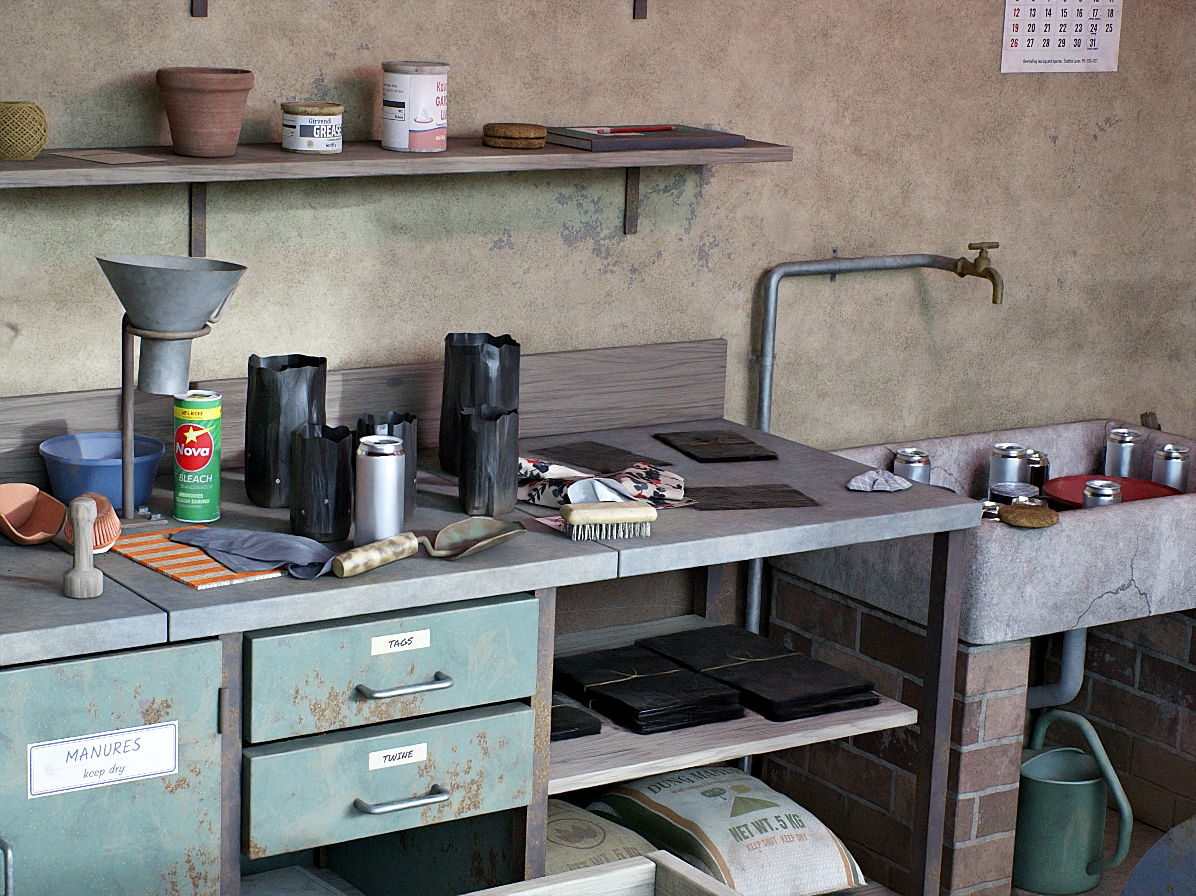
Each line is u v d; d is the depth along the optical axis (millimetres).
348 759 3380
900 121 4601
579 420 4300
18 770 3113
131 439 3574
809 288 4562
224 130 3659
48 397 3753
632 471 3924
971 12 4643
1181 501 4360
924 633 4264
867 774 4423
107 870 3211
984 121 4715
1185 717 4741
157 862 3249
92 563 3231
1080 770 4607
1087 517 4233
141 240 3818
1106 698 4908
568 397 4278
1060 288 4912
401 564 3444
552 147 4002
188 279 3334
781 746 3884
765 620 4663
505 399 3935
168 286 3336
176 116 3651
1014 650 4233
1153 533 4321
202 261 3510
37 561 3385
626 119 4266
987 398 4863
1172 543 4353
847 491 3966
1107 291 4986
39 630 3088
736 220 4439
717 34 4335
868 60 4531
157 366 3403
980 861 4291
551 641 3551
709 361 4430
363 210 4020
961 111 4678
